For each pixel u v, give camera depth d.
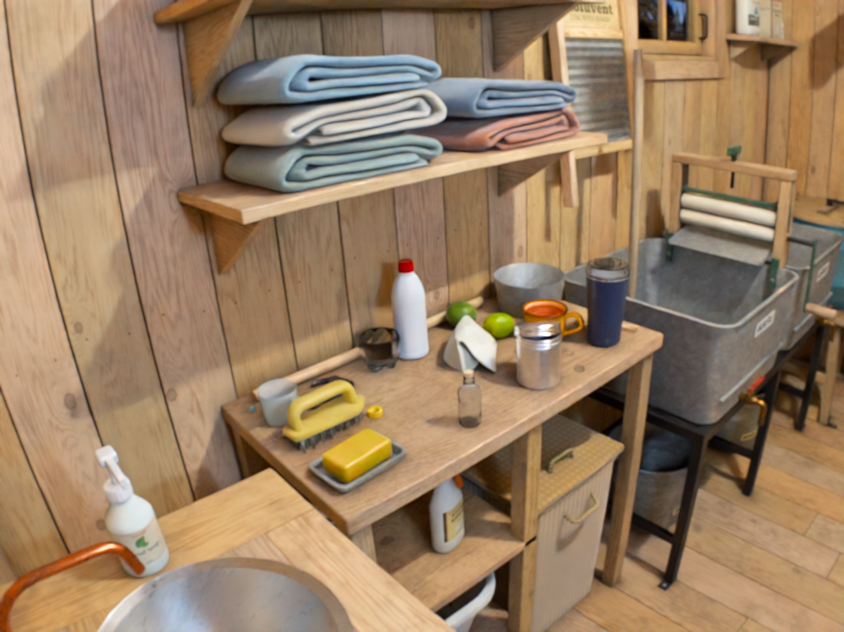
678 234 1.846
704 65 2.015
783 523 1.782
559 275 1.521
